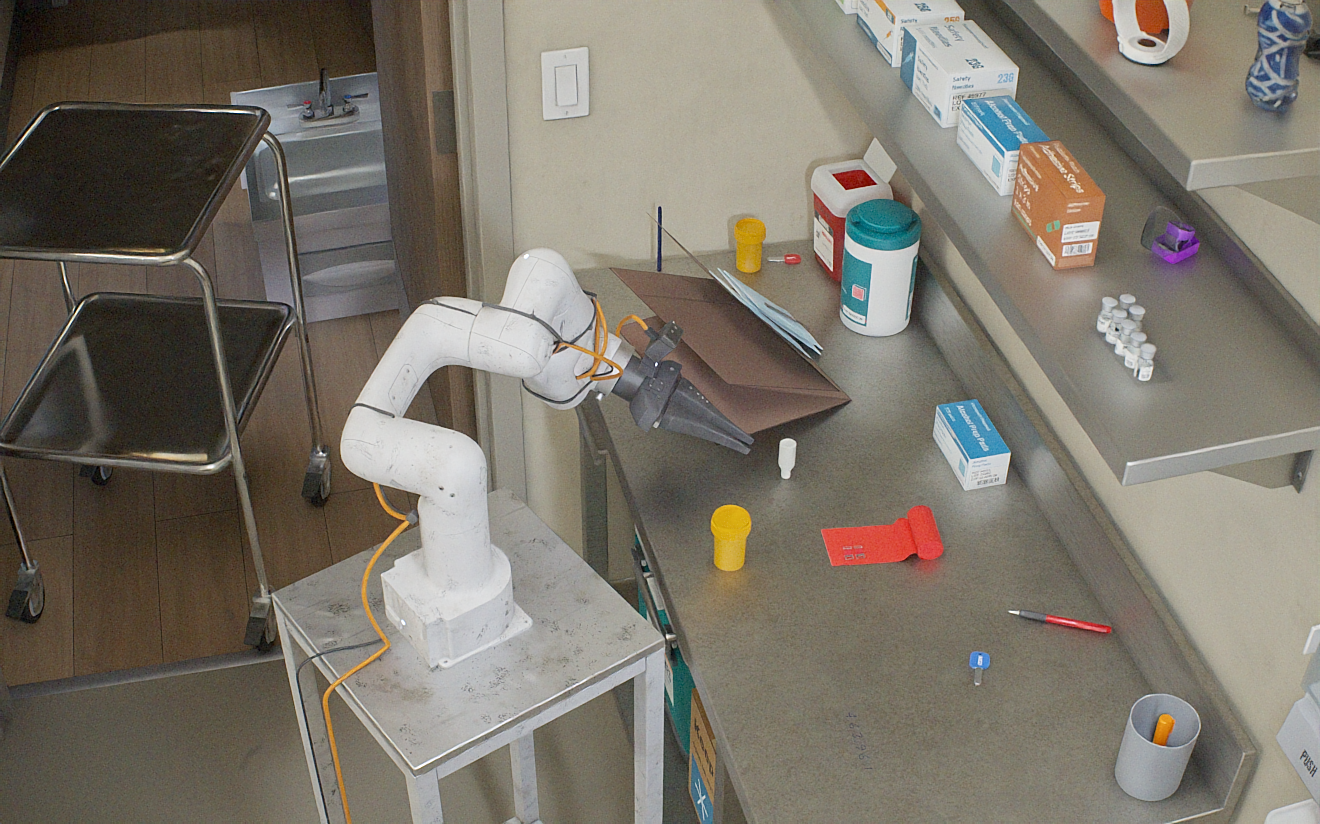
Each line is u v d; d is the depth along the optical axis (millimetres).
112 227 2764
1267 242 1669
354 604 2091
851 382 2480
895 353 2537
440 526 1934
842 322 2597
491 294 2708
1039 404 2291
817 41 2117
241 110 3074
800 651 2063
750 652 2061
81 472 3508
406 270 3603
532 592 2113
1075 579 2161
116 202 2827
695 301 2529
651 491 2290
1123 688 2012
